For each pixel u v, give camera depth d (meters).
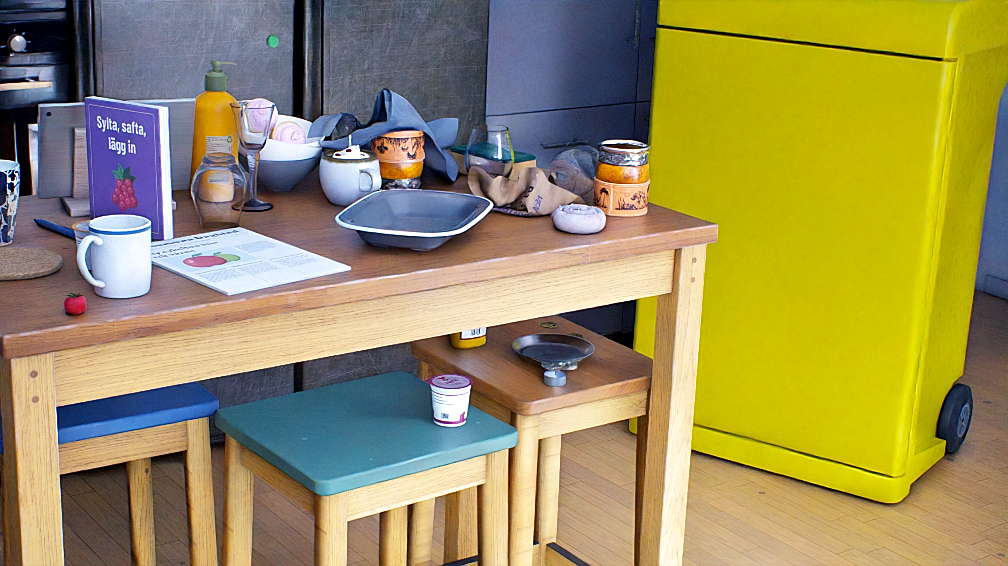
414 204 2.523
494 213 2.583
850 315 3.987
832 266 3.990
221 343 2.107
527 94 4.560
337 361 4.341
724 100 4.074
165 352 2.061
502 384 2.631
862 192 3.904
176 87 3.848
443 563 3.315
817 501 4.057
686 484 2.701
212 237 2.353
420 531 2.913
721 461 4.294
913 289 3.876
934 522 3.955
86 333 1.955
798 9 3.908
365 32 4.128
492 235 2.445
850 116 3.883
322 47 4.009
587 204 2.670
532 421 2.594
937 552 3.787
